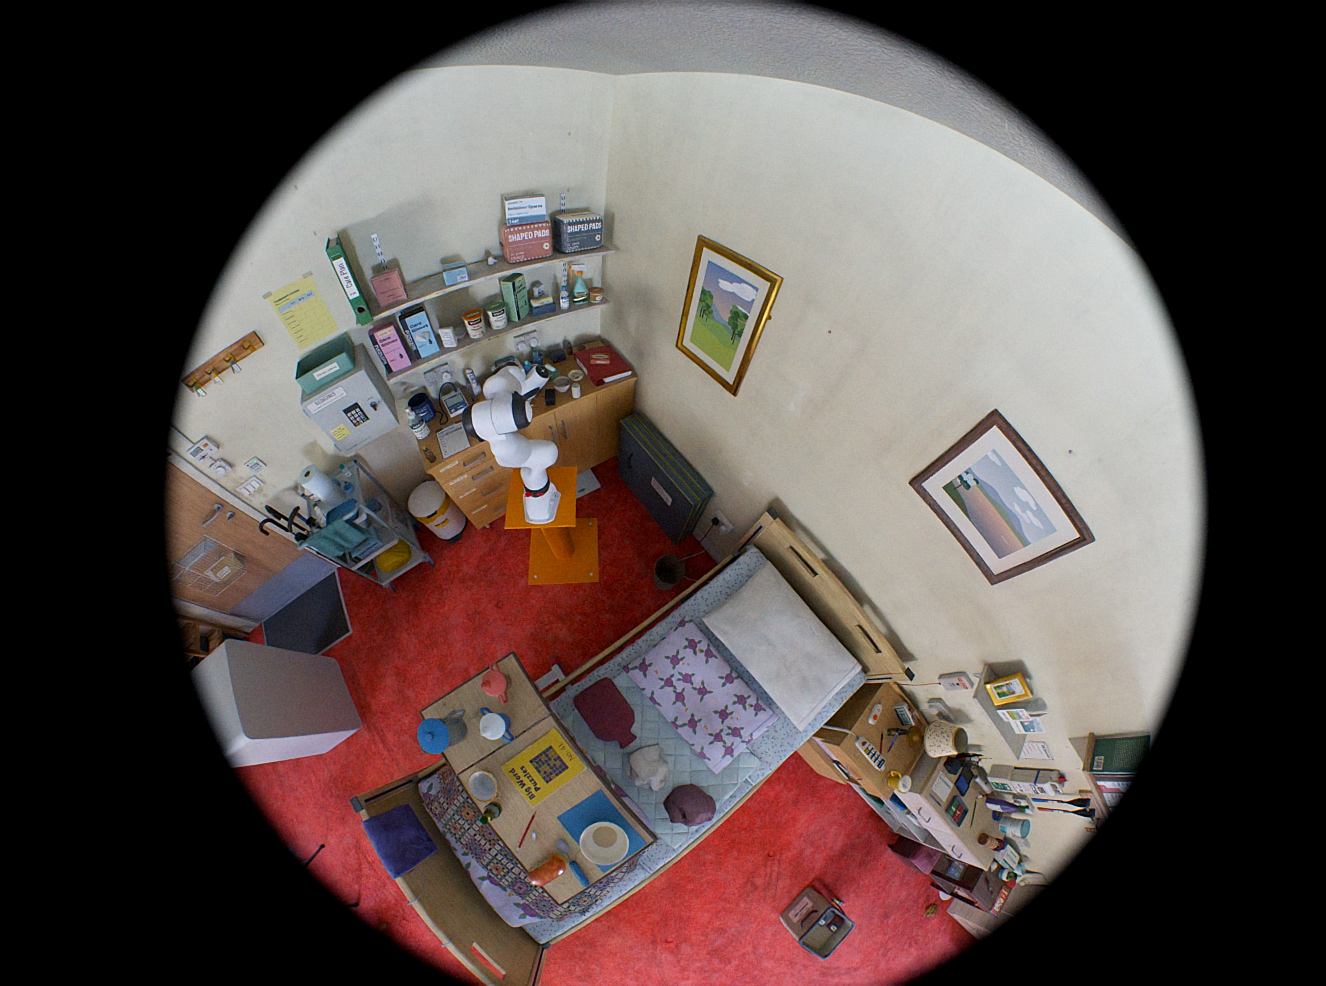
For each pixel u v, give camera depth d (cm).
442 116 50.7
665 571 217.4
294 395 83.5
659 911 109.5
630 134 85.6
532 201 90.9
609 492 239.1
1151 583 34.7
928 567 97.0
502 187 87.8
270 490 95.2
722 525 192.3
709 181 80.9
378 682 139.0
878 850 139.6
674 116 69.9
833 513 123.3
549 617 187.5
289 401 82.9
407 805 73.4
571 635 185.3
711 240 95.7
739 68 43.1
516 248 103.4
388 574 159.9
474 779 69.3
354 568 129.0
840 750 118.5
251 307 48.6
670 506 199.8
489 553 197.7
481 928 52.9
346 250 64.8
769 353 108.1
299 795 83.2
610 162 102.2
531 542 206.9
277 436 86.0
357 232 63.2
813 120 48.0
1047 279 35.3
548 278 139.7
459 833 72.6
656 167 90.0
